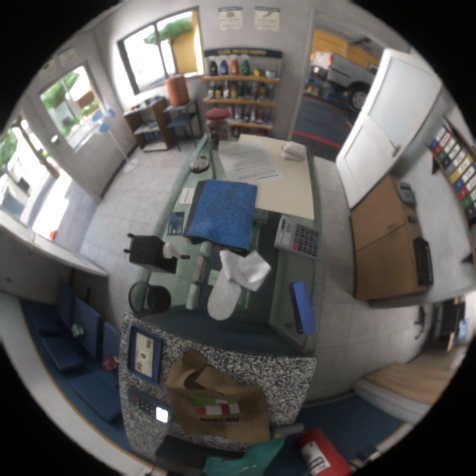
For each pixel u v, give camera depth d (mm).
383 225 875
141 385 256
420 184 534
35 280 519
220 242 426
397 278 630
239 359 313
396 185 718
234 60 806
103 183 1650
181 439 160
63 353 317
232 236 434
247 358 314
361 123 1050
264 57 780
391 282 686
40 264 637
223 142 562
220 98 1235
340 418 370
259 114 1363
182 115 1554
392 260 722
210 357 315
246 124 1484
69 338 577
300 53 628
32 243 327
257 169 539
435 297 297
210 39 601
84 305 728
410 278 497
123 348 303
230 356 317
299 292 333
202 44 675
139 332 328
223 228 443
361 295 1021
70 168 947
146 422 178
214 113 462
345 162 1588
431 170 357
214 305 368
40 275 619
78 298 747
